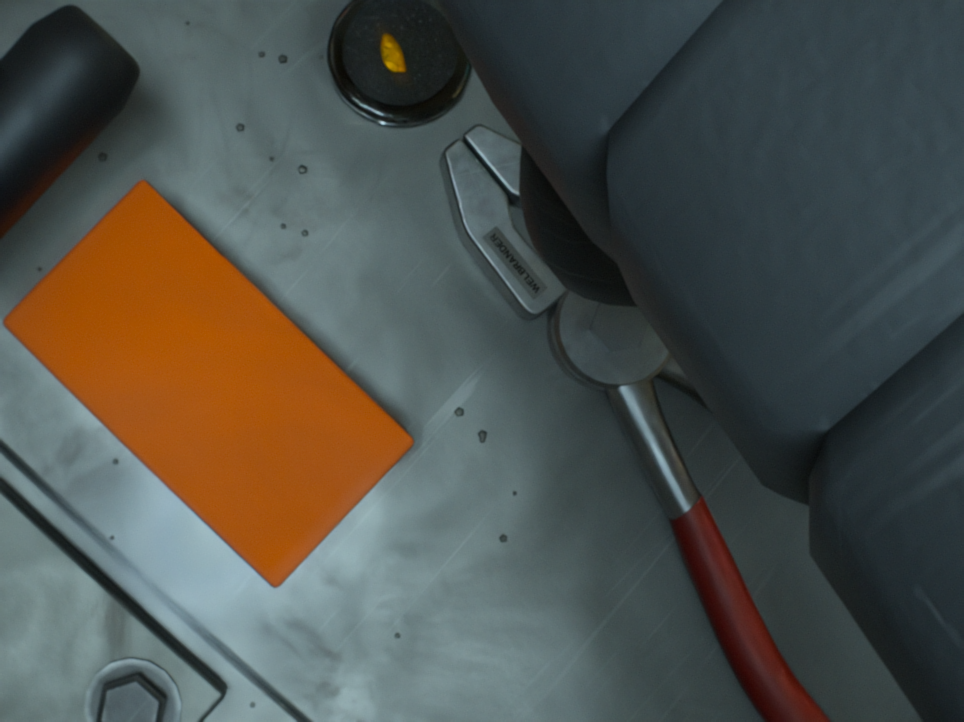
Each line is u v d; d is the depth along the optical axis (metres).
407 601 0.284
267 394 0.257
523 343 0.292
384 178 0.290
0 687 0.262
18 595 0.264
